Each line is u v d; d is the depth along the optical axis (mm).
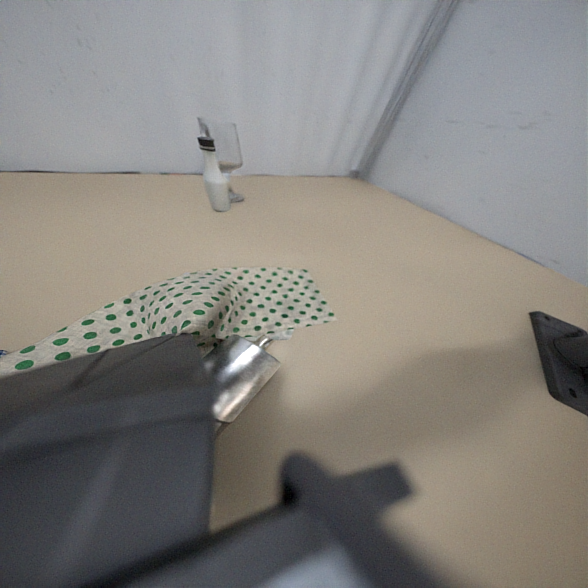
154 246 246
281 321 195
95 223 257
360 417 150
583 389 194
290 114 414
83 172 350
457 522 119
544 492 137
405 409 160
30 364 125
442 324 237
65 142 309
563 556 116
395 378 177
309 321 204
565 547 119
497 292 310
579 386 196
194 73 305
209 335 124
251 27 291
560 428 171
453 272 331
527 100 340
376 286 267
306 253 294
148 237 256
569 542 121
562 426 173
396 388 171
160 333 122
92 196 301
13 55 231
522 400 184
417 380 180
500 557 112
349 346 193
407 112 490
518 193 400
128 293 191
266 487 115
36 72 247
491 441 154
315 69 366
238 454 123
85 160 339
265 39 310
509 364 212
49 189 294
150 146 364
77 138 313
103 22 237
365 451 135
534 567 111
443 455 142
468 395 178
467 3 346
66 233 235
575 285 377
